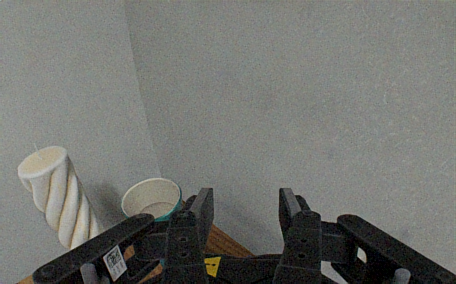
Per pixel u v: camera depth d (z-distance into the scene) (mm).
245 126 300
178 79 365
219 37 270
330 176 237
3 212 343
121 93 459
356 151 205
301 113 234
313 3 180
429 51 133
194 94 350
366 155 199
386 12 144
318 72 203
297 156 259
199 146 398
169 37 339
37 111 353
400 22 140
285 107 245
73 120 405
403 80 154
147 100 476
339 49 181
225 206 417
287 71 226
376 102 176
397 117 168
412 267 62
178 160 479
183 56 333
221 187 400
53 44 340
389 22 145
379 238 81
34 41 316
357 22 162
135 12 382
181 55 336
